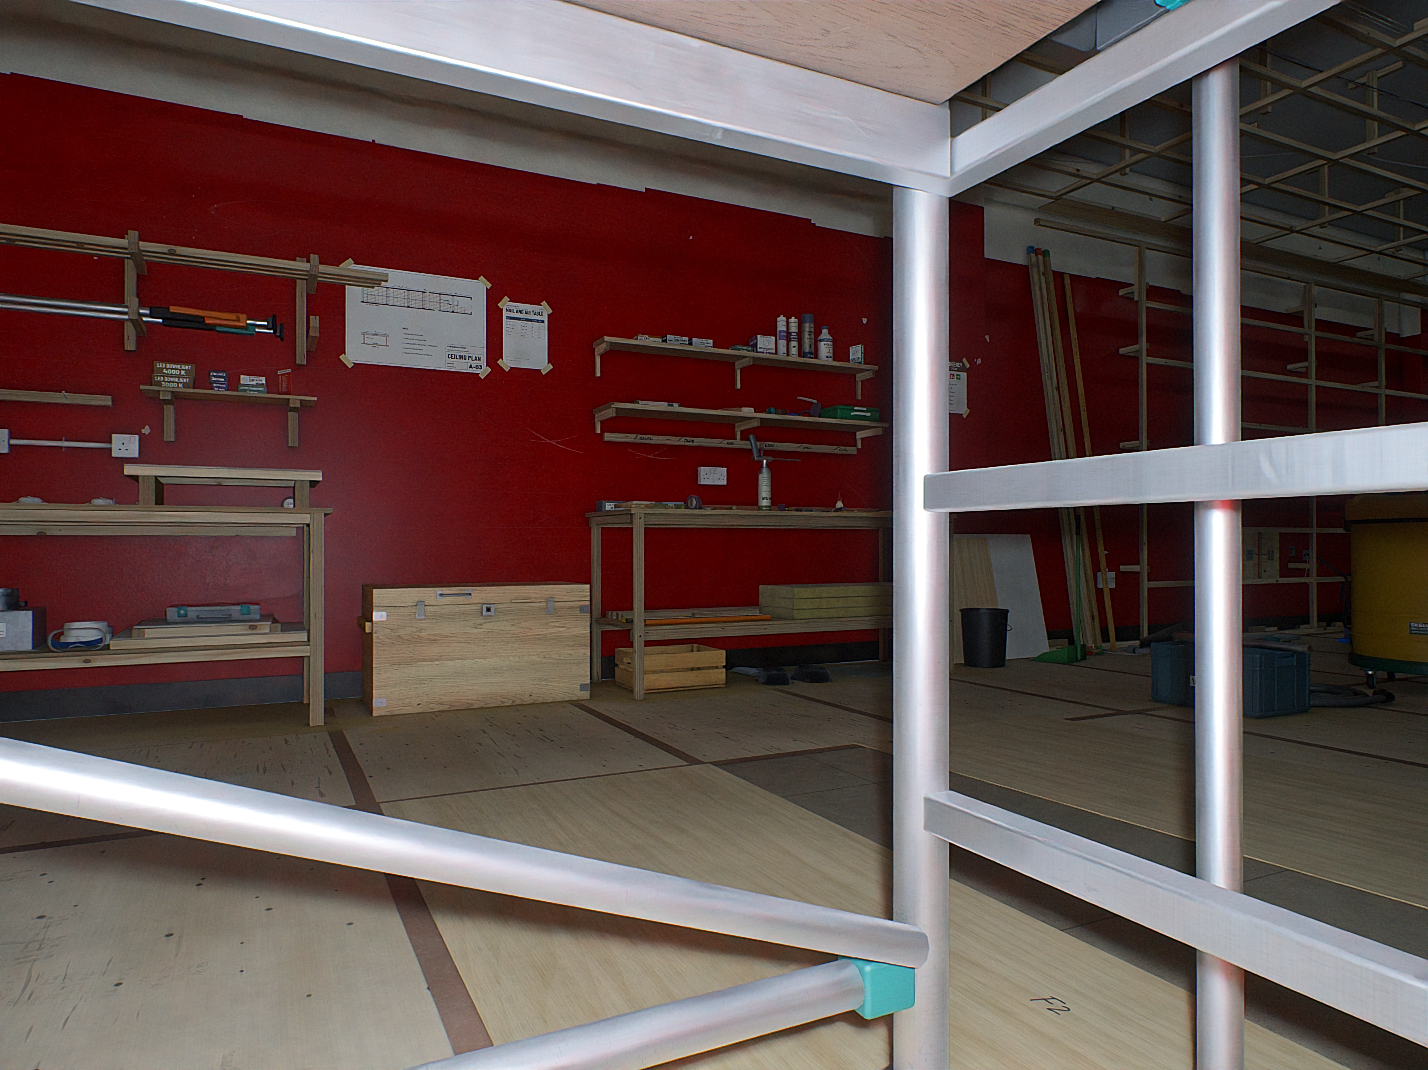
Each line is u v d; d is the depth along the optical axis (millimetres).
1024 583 5298
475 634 3595
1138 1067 1100
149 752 2820
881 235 5124
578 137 4322
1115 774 2514
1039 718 3335
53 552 3389
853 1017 1218
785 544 4827
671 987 1302
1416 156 5624
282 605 3736
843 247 5007
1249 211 6385
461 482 4065
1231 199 756
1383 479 450
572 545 4296
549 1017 1220
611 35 597
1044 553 5679
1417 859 1828
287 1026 1204
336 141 3840
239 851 1898
